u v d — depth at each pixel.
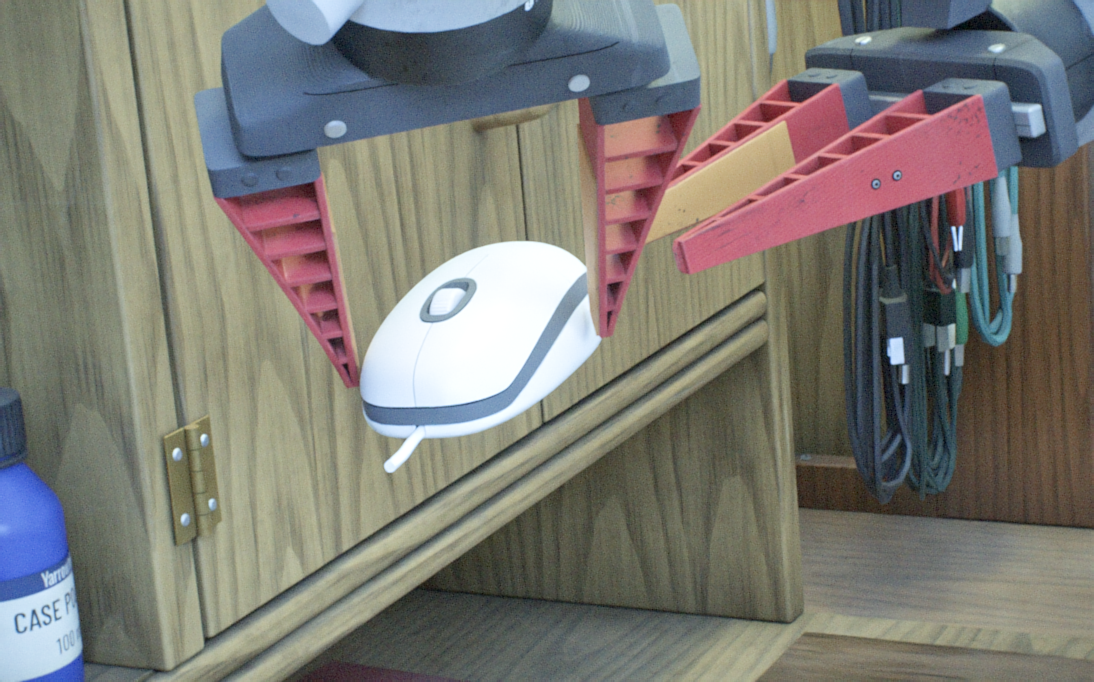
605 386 1.151
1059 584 1.437
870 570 1.483
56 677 0.824
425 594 1.448
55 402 0.841
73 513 0.850
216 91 0.689
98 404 0.834
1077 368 1.498
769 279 1.309
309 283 0.727
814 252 1.606
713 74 1.236
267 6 0.671
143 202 0.827
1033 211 1.485
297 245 0.712
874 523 1.563
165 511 0.844
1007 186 1.397
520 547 1.417
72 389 0.837
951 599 1.428
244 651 0.885
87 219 0.816
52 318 0.833
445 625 1.397
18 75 0.813
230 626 0.891
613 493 1.381
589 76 0.666
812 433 1.639
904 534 1.539
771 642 1.332
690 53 0.689
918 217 1.395
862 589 1.454
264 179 0.680
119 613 0.853
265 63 0.662
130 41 0.820
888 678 1.270
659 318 1.190
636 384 1.168
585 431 1.123
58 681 0.825
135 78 0.823
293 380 0.909
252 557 0.889
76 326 0.829
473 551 1.431
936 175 0.833
